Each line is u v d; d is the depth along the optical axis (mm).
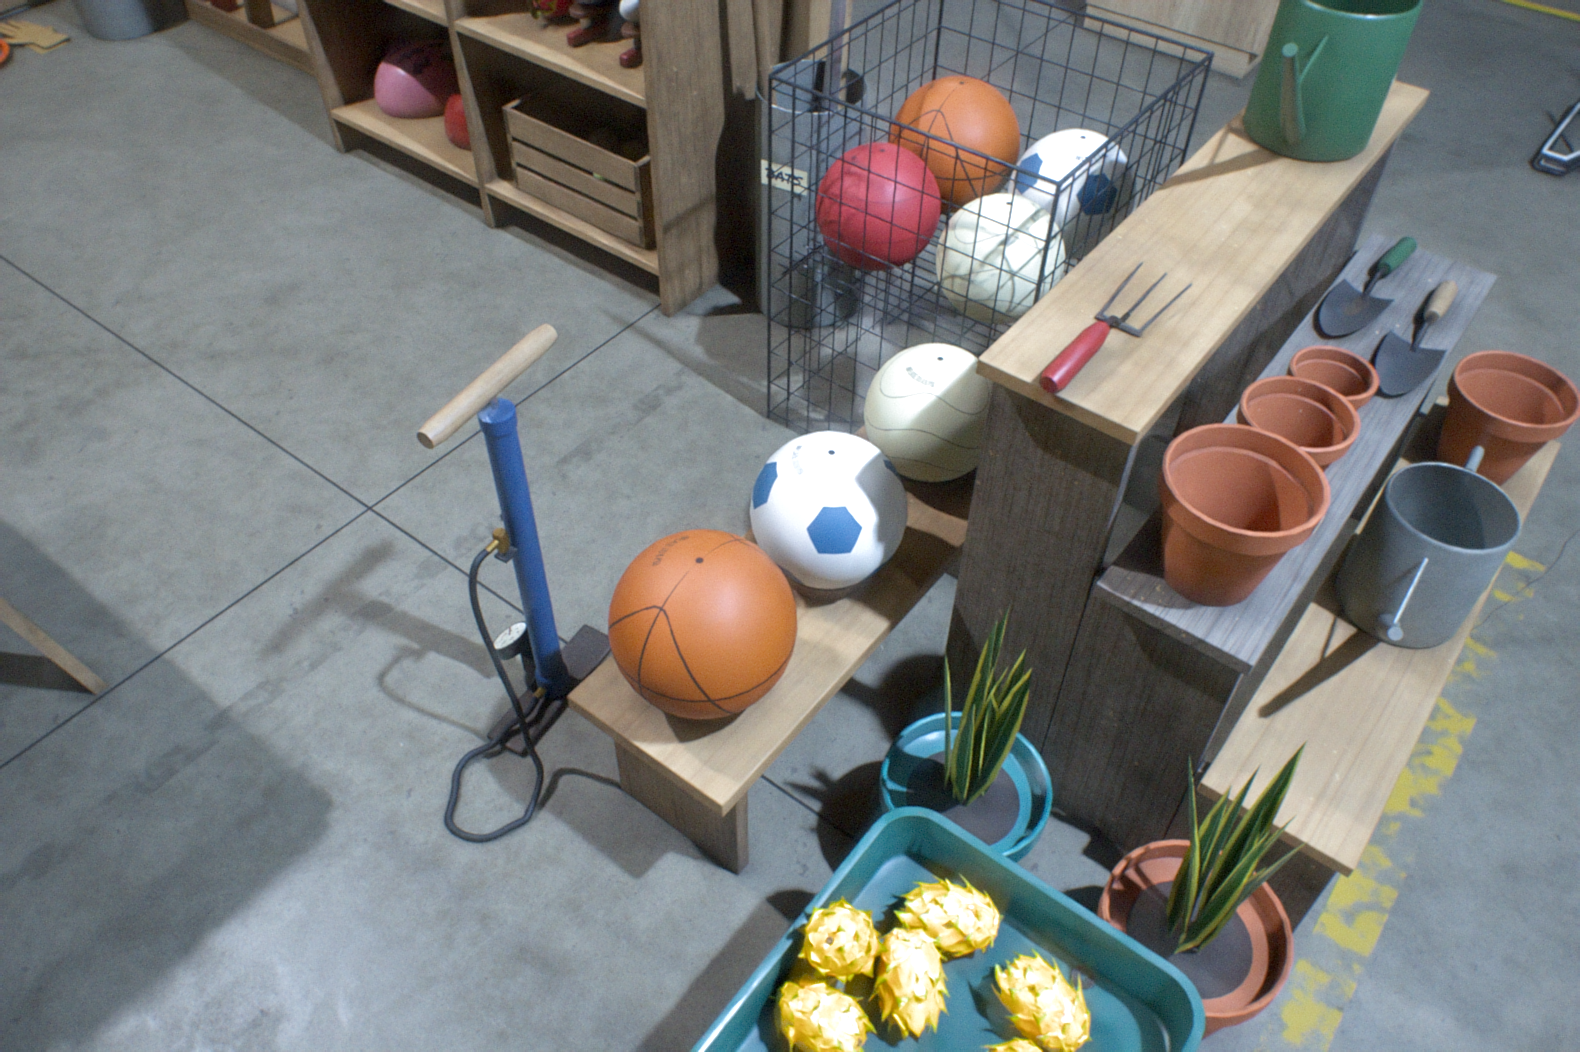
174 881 1723
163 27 3601
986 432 1450
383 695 1948
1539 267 2809
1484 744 1903
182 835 1773
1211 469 1427
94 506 2233
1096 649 1553
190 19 3640
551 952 1656
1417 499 1698
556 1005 1606
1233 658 1370
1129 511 2250
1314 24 1533
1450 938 1683
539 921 1687
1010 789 1667
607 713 1592
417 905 1701
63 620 2048
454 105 2853
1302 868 1550
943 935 1386
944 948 1391
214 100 3297
